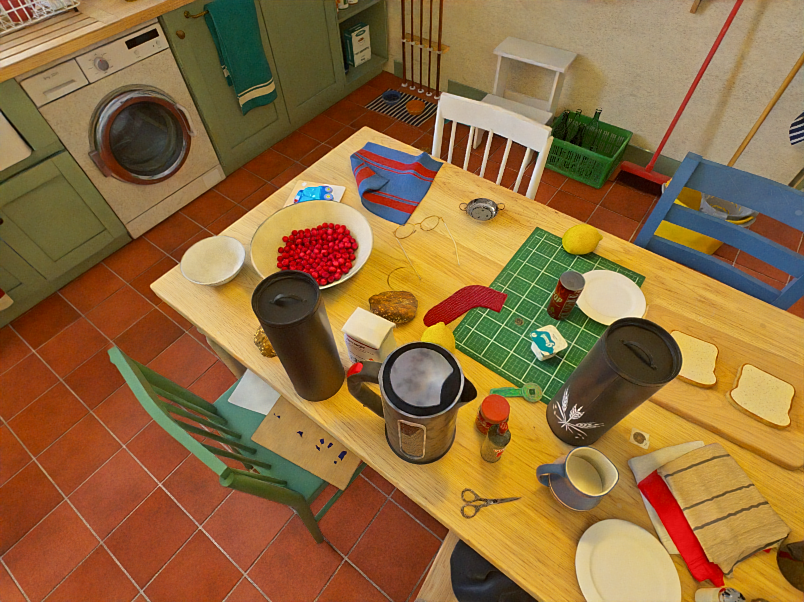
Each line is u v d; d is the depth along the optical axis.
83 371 1.826
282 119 2.588
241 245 1.098
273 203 1.271
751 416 0.851
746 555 0.733
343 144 1.429
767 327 0.999
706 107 2.142
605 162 2.284
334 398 0.918
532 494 0.803
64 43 1.587
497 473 0.825
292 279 0.742
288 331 0.688
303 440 1.179
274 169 2.573
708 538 0.729
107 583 1.388
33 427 1.690
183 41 1.931
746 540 0.737
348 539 1.448
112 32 1.687
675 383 0.900
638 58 2.179
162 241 2.251
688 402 0.876
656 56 2.127
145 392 0.817
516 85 2.666
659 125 2.326
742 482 0.782
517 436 0.865
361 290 1.081
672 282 1.078
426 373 0.685
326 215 1.156
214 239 1.117
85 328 1.950
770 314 1.019
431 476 0.824
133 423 1.692
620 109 2.392
